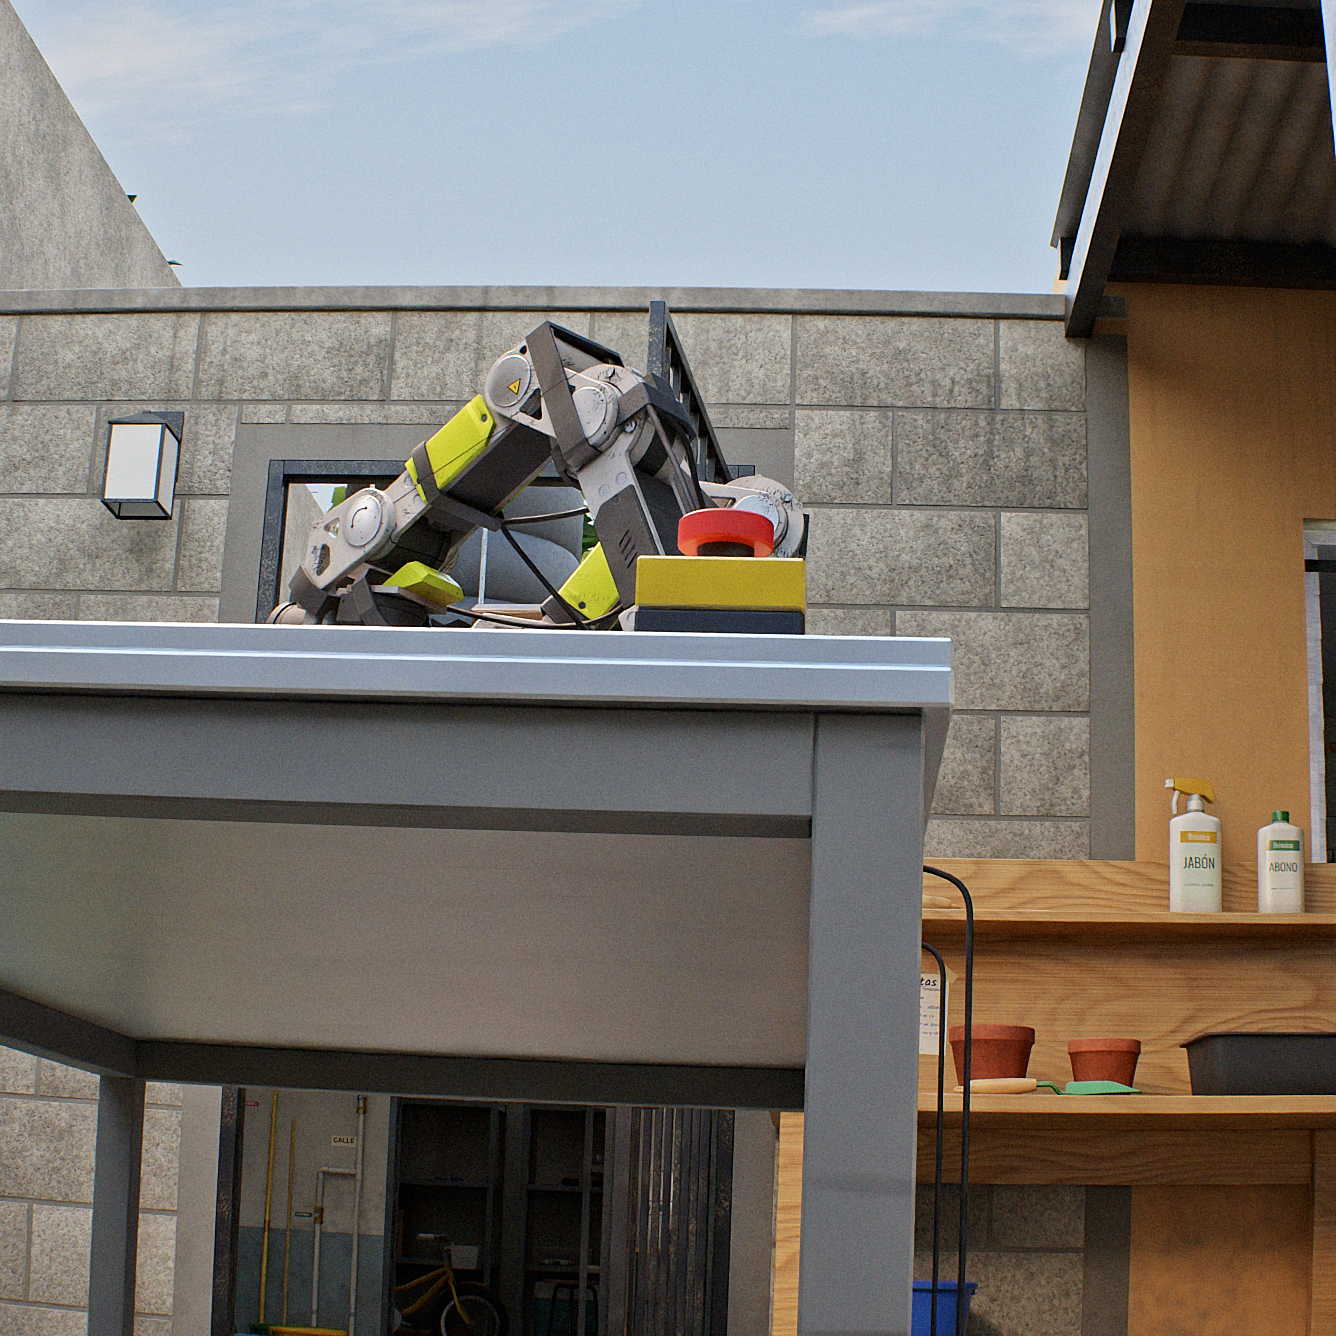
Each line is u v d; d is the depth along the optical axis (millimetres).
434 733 878
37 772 883
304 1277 9016
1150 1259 4207
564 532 10642
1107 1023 4301
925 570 4562
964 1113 1442
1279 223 4526
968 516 4585
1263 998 4295
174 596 4640
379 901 1372
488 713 878
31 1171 4360
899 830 858
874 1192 825
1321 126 4095
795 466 4631
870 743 867
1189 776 4433
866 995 843
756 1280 4242
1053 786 4441
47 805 900
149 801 881
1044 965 4336
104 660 882
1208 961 4319
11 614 4648
